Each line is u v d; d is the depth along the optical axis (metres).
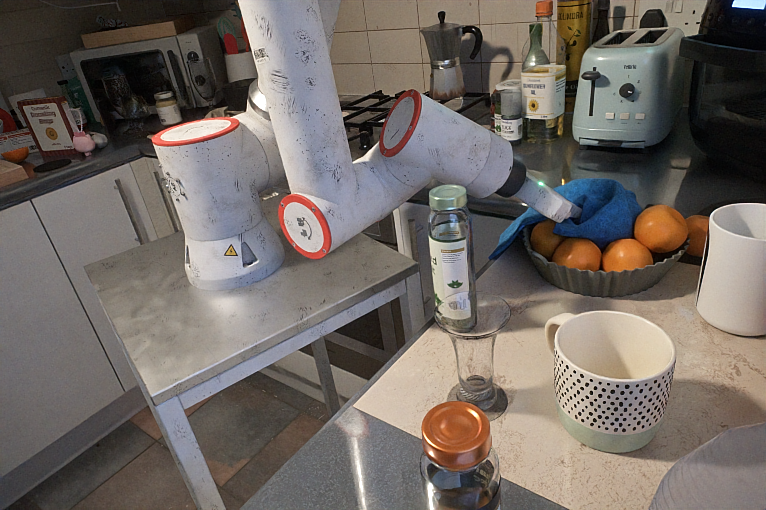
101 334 1.709
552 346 0.530
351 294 0.710
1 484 1.619
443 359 0.597
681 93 1.096
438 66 1.403
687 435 0.469
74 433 1.767
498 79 1.517
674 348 0.440
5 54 1.861
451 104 1.534
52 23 1.954
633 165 1.003
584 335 0.503
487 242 1.041
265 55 0.521
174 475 1.668
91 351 1.694
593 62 1.004
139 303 0.763
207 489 0.672
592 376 0.426
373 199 0.628
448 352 0.607
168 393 0.596
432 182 1.061
